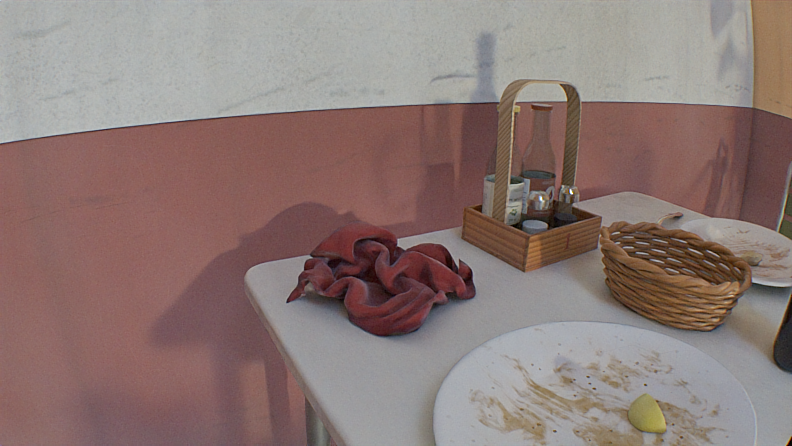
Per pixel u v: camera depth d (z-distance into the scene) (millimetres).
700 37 1030
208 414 734
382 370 400
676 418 281
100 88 556
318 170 701
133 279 634
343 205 731
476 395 333
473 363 366
